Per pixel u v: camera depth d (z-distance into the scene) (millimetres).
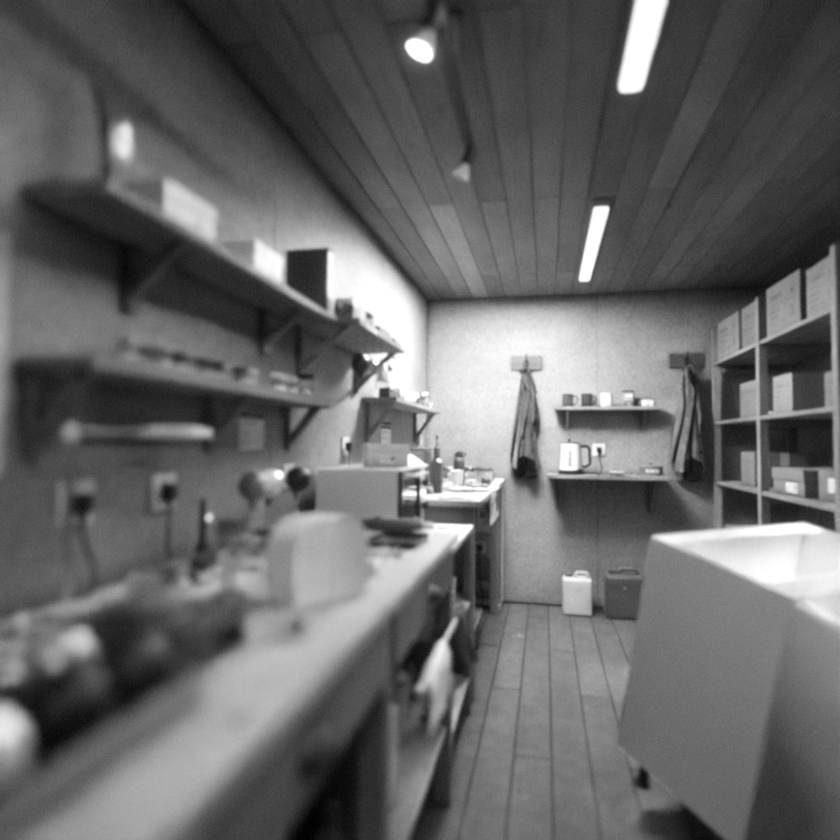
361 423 2949
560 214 2847
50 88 1095
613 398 4229
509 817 1862
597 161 2309
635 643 1918
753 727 1565
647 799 1962
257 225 1883
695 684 1721
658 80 1792
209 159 1614
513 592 4362
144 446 1352
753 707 1566
